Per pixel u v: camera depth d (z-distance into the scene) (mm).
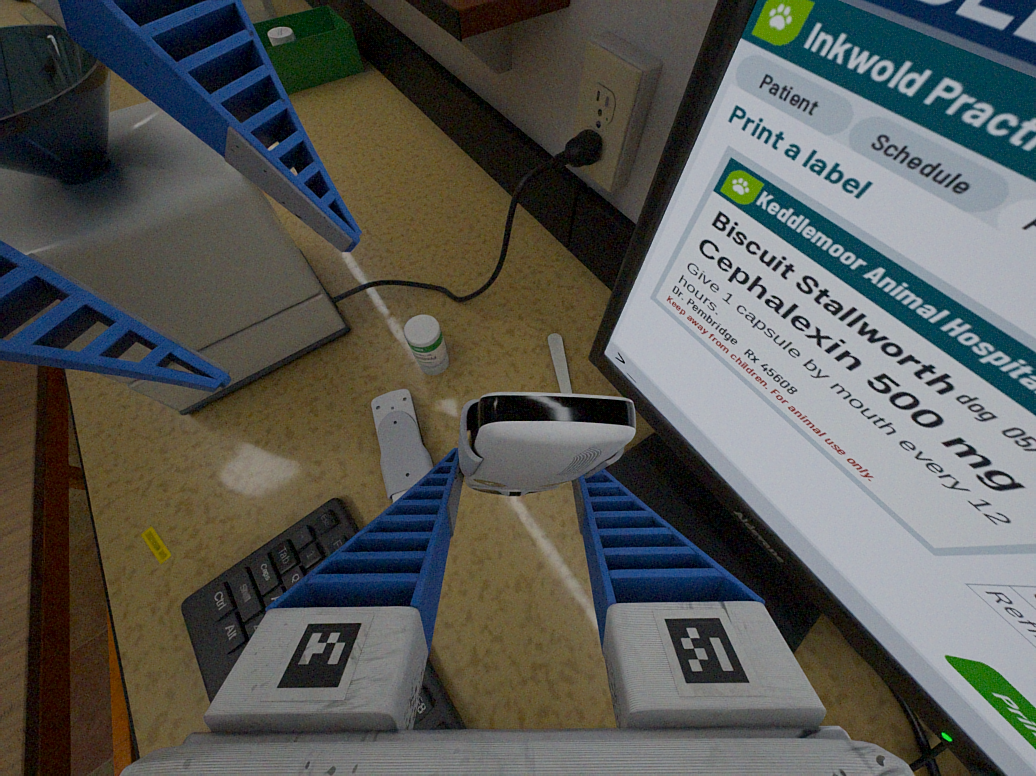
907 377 143
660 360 265
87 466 396
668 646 87
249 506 380
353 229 116
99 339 76
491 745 69
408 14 615
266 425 420
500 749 68
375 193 606
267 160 102
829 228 139
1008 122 95
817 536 228
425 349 397
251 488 388
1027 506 134
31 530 510
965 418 135
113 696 889
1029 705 172
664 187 184
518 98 500
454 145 670
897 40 103
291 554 340
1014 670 169
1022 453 127
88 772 927
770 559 352
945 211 112
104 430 414
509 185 594
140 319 81
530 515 381
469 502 386
